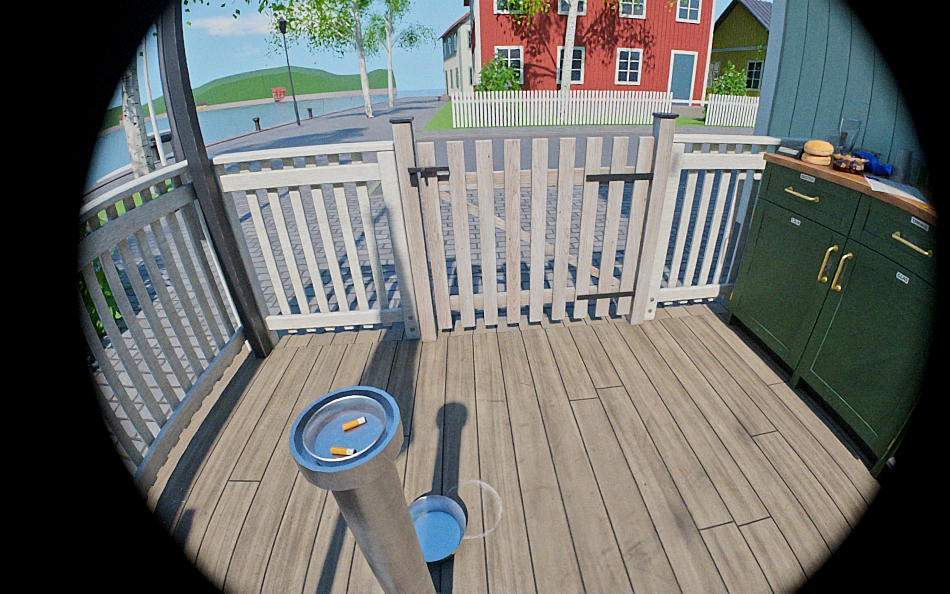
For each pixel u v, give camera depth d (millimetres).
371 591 873
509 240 1660
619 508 1085
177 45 1120
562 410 1448
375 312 1796
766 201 1577
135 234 1088
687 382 1563
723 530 993
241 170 1456
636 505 1090
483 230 1625
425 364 1700
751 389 1503
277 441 1303
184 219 1353
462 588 891
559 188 1581
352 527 471
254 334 1669
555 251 1712
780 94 2000
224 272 1518
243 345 1820
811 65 1745
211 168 1398
